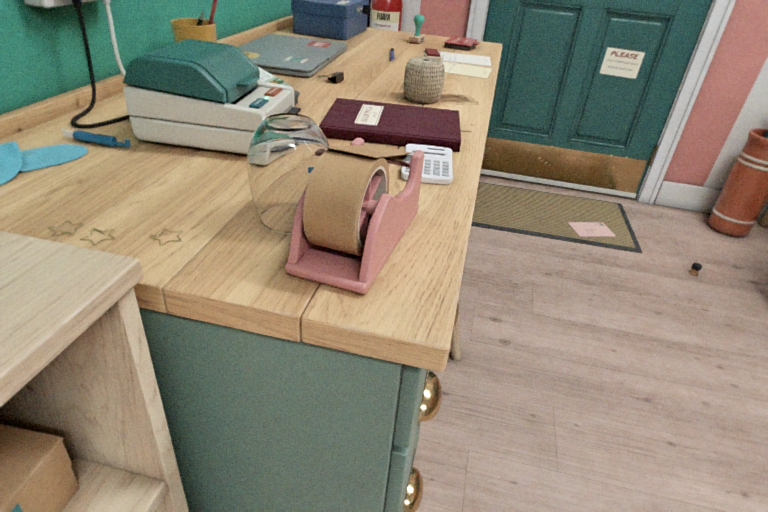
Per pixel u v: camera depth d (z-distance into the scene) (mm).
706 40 2019
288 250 504
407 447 544
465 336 1524
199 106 653
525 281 1791
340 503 592
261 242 513
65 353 415
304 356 475
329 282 454
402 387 496
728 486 1163
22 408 476
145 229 516
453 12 2180
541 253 1958
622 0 2026
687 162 2289
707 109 2159
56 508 447
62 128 686
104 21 841
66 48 777
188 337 497
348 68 1140
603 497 1116
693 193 2340
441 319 433
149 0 937
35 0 688
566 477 1151
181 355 514
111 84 858
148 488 480
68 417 466
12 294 328
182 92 646
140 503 468
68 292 334
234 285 451
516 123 2376
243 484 617
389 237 484
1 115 687
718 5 1951
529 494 1109
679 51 2074
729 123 2169
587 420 1292
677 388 1410
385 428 504
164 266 466
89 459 499
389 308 440
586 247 2022
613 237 2092
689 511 1104
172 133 679
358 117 808
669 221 2271
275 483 600
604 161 2371
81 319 325
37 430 491
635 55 2122
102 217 530
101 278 349
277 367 491
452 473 1137
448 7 2174
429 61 928
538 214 2217
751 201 2090
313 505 607
